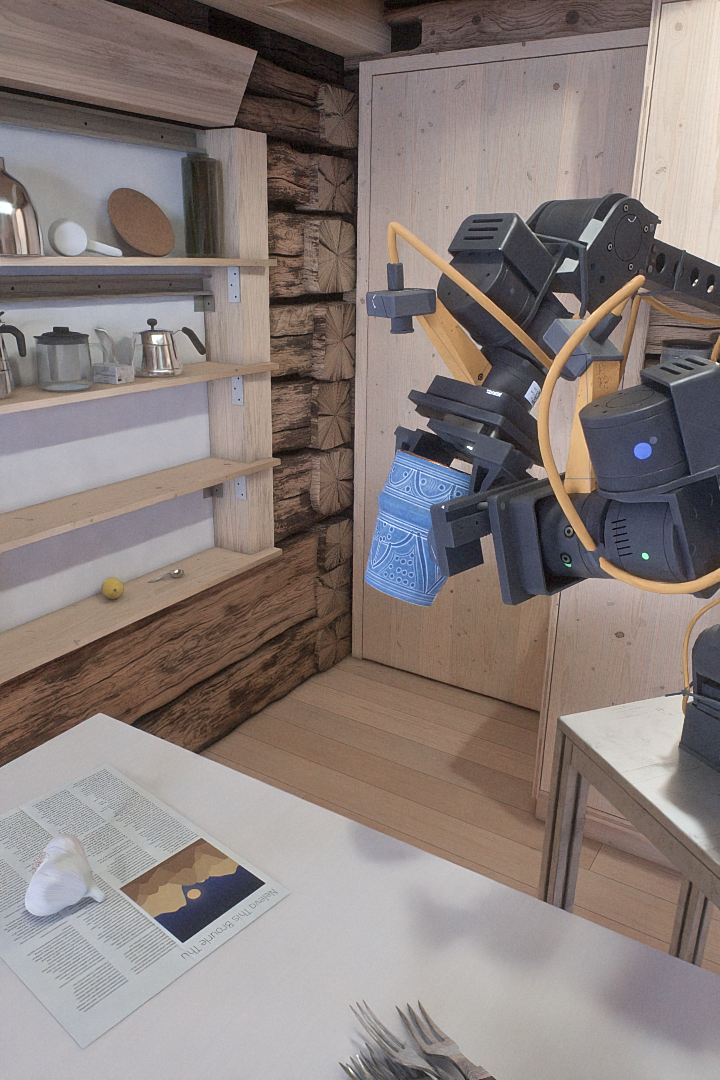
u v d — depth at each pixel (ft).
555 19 7.157
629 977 2.147
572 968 2.172
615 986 2.119
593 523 1.564
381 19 7.960
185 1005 2.045
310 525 9.274
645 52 6.801
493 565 8.909
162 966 2.153
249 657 8.672
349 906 2.370
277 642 9.052
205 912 2.335
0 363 5.583
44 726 6.467
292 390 8.562
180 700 7.849
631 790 3.281
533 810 7.518
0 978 2.109
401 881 2.470
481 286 1.835
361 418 9.299
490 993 2.094
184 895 2.396
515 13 7.327
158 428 7.524
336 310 8.678
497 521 1.630
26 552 6.556
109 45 5.760
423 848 7.008
